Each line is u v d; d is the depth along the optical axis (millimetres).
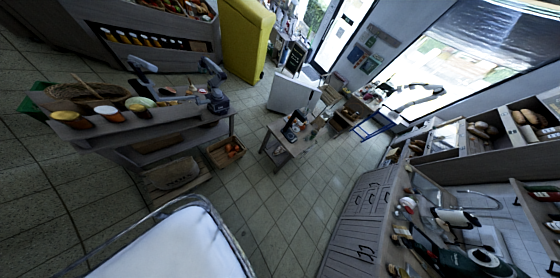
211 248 800
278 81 2680
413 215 1758
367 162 3374
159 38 2487
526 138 2058
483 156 2083
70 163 1706
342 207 2446
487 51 3261
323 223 2174
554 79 3095
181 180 1598
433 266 1484
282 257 1789
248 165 2216
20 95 1930
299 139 1779
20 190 1562
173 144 1820
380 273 1284
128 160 1466
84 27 2044
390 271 1288
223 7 2578
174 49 2478
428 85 2847
